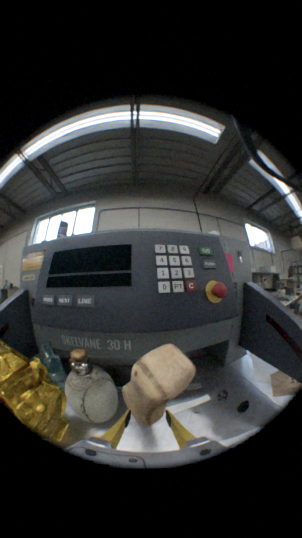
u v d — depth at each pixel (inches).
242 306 12.44
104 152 29.92
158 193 58.22
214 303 8.69
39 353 10.05
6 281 44.08
